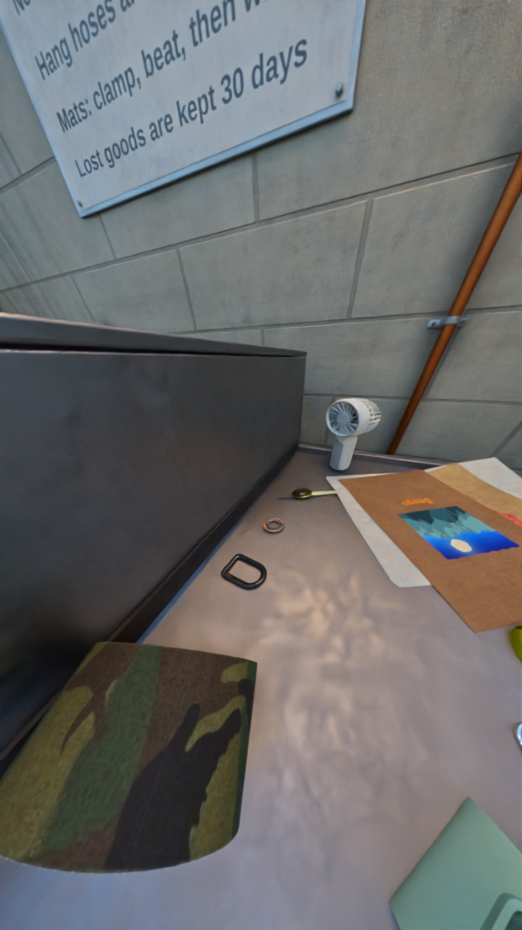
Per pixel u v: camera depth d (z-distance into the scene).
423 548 0.247
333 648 0.164
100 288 0.587
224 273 0.459
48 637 0.105
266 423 0.293
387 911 0.086
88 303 0.632
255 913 0.086
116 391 0.105
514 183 0.259
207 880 0.091
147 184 0.406
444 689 0.143
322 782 0.112
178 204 0.413
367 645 0.165
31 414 0.080
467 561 0.230
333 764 0.117
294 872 0.092
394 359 0.447
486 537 0.260
